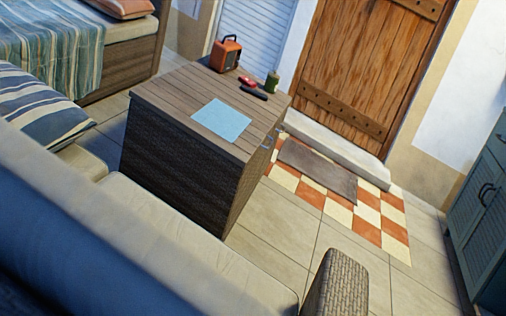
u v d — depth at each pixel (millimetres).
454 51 2793
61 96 1184
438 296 2174
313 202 2431
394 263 2258
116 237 488
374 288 2000
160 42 2770
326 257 1003
